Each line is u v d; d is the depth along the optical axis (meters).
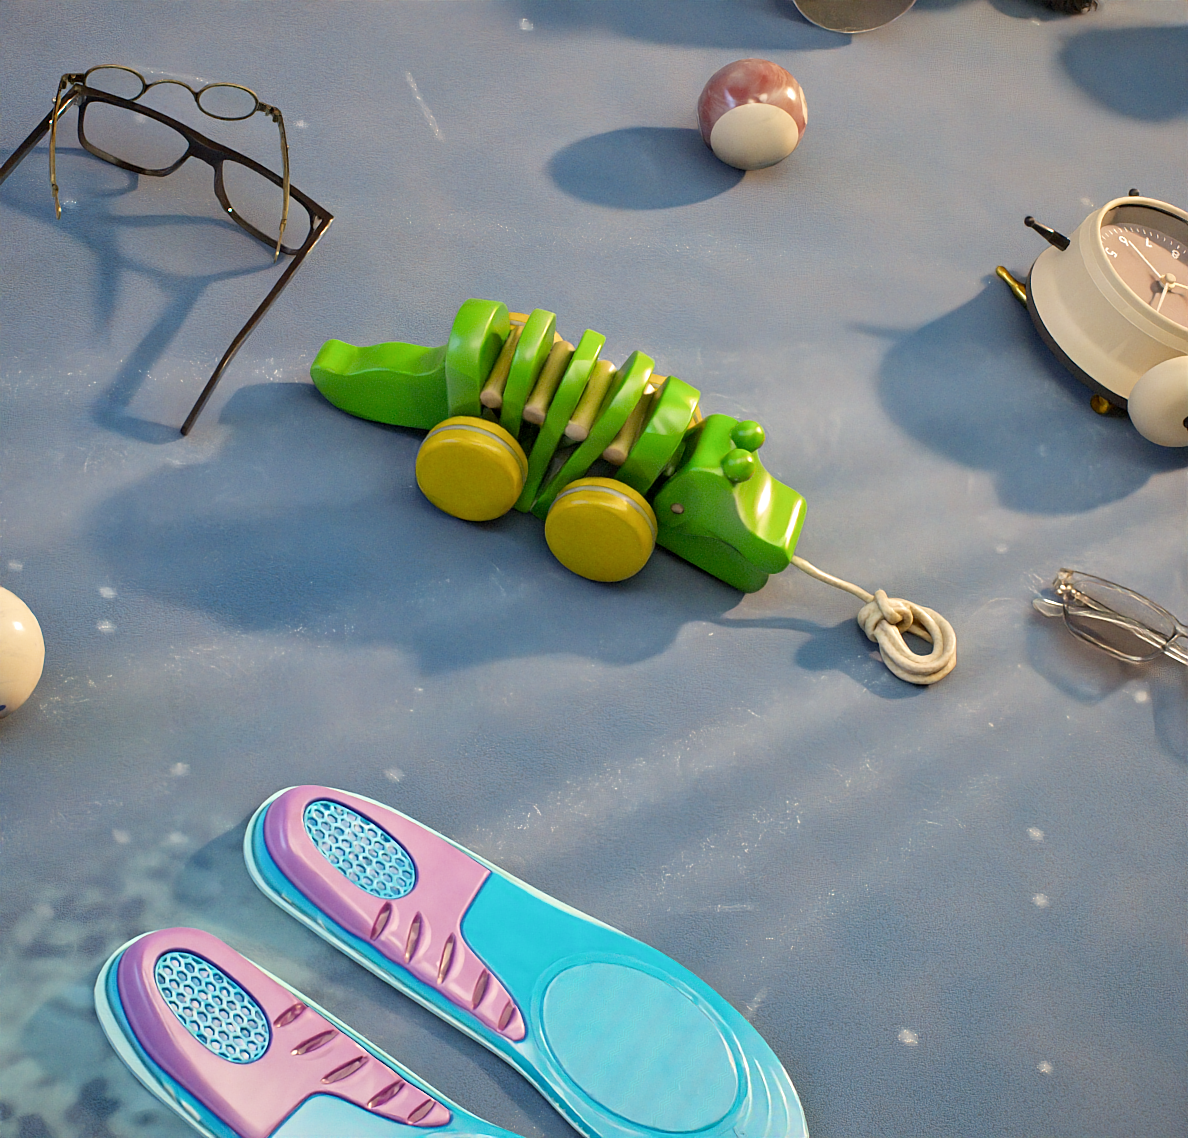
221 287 1.447
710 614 1.406
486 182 1.554
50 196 1.452
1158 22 1.834
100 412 1.372
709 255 1.570
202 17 1.569
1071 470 1.547
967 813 1.375
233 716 1.284
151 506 1.346
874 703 1.401
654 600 1.401
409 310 1.476
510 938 1.244
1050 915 1.351
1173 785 1.426
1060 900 1.358
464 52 1.616
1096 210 1.600
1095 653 1.467
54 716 1.256
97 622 1.295
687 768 1.342
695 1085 1.227
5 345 1.381
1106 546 1.518
